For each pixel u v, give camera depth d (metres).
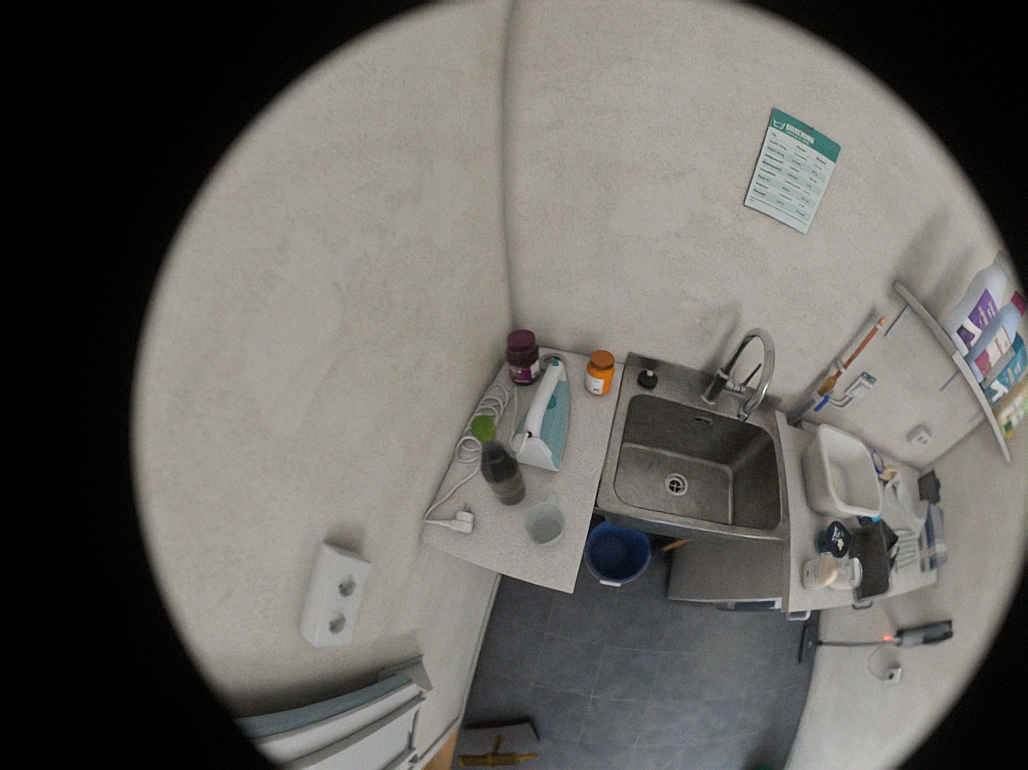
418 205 0.246
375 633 0.319
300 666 0.128
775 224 0.356
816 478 0.578
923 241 0.169
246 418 0.115
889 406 0.566
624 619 1.162
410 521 0.448
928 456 0.625
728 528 0.553
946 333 0.181
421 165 0.205
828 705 0.604
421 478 0.472
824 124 0.129
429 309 0.374
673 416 0.784
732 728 0.767
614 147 0.321
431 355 0.421
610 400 0.717
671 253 0.490
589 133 0.301
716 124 0.231
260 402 0.130
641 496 0.837
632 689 0.952
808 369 0.610
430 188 0.247
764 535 0.546
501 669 0.962
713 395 0.712
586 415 0.685
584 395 0.718
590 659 1.038
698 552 1.070
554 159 0.357
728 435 0.790
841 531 0.495
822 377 0.610
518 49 0.131
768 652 1.027
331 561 0.218
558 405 0.601
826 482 0.514
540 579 0.476
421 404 0.429
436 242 0.321
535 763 0.657
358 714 0.152
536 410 0.504
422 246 0.297
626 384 0.748
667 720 0.841
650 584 1.267
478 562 0.478
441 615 0.610
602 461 0.623
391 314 0.294
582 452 0.630
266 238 0.077
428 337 0.397
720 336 0.631
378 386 0.311
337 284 0.188
